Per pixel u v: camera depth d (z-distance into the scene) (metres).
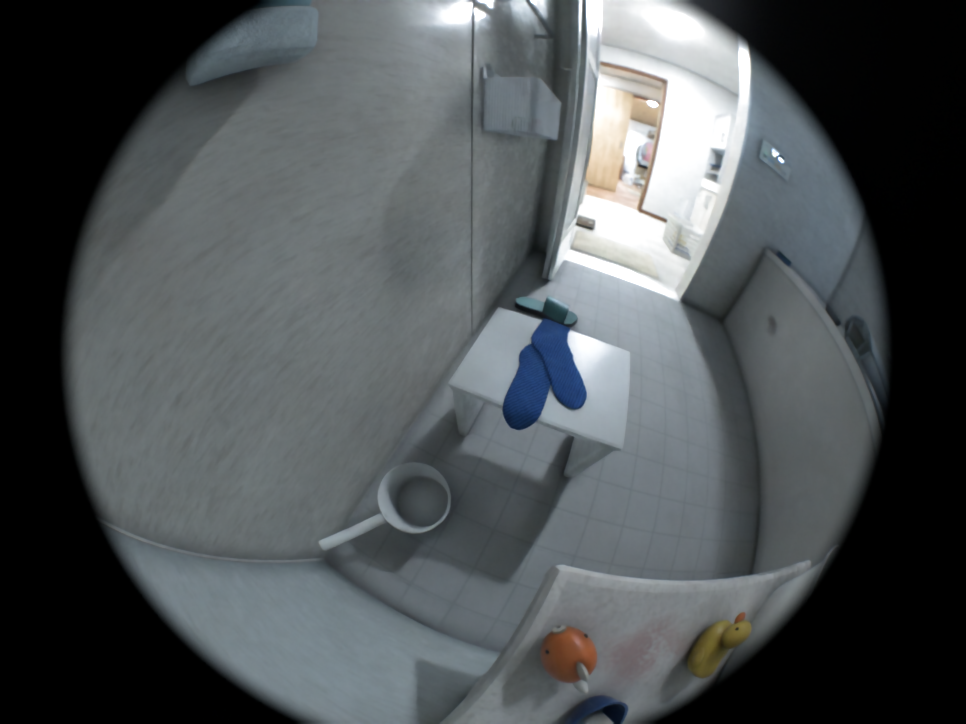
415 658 0.156
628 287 1.105
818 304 0.240
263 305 0.182
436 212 0.396
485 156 0.455
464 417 0.511
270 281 0.181
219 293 0.132
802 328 0.339
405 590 0.342
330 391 0.315
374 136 0.204
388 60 0.134
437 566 0.389
